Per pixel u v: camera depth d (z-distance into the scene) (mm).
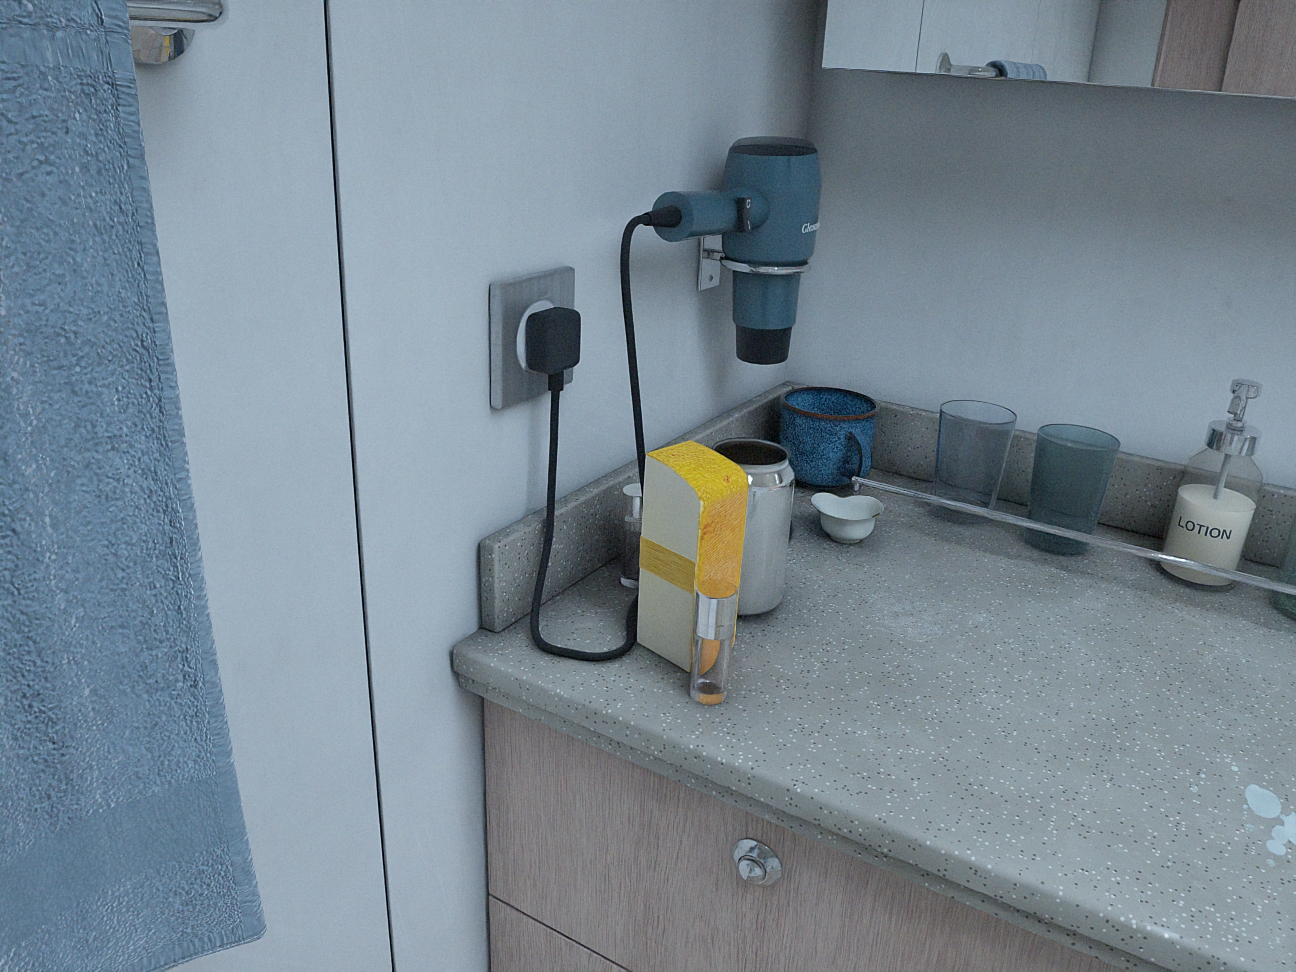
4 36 307
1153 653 728
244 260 489
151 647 403
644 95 743
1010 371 962
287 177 498
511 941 819
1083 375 927
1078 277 904
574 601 764
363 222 547
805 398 1021
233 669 543
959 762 602
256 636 552
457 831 765
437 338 618
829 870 619
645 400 851
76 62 328
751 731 623
